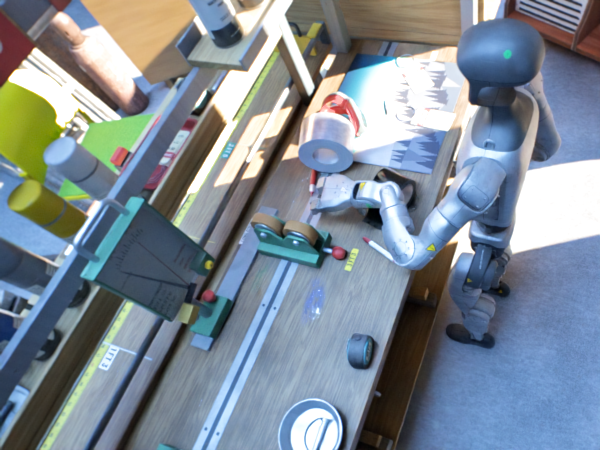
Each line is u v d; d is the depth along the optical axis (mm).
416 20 1389
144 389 1074
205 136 1009
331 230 1134
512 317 1839
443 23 1368
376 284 1048
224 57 864
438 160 1172
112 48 3127
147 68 2642
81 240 594
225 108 1049
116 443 1028
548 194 2056
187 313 784
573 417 1642
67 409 1085
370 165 1202
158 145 844
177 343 1137
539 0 2289
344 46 1387
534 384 1713
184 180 980
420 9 1350
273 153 1339
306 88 1350
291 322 1043
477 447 1653
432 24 1383
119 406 1066
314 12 1486
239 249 1141
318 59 1477
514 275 1915
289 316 1050
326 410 926
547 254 1931
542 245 1953
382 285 1044
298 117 1409
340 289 1058
